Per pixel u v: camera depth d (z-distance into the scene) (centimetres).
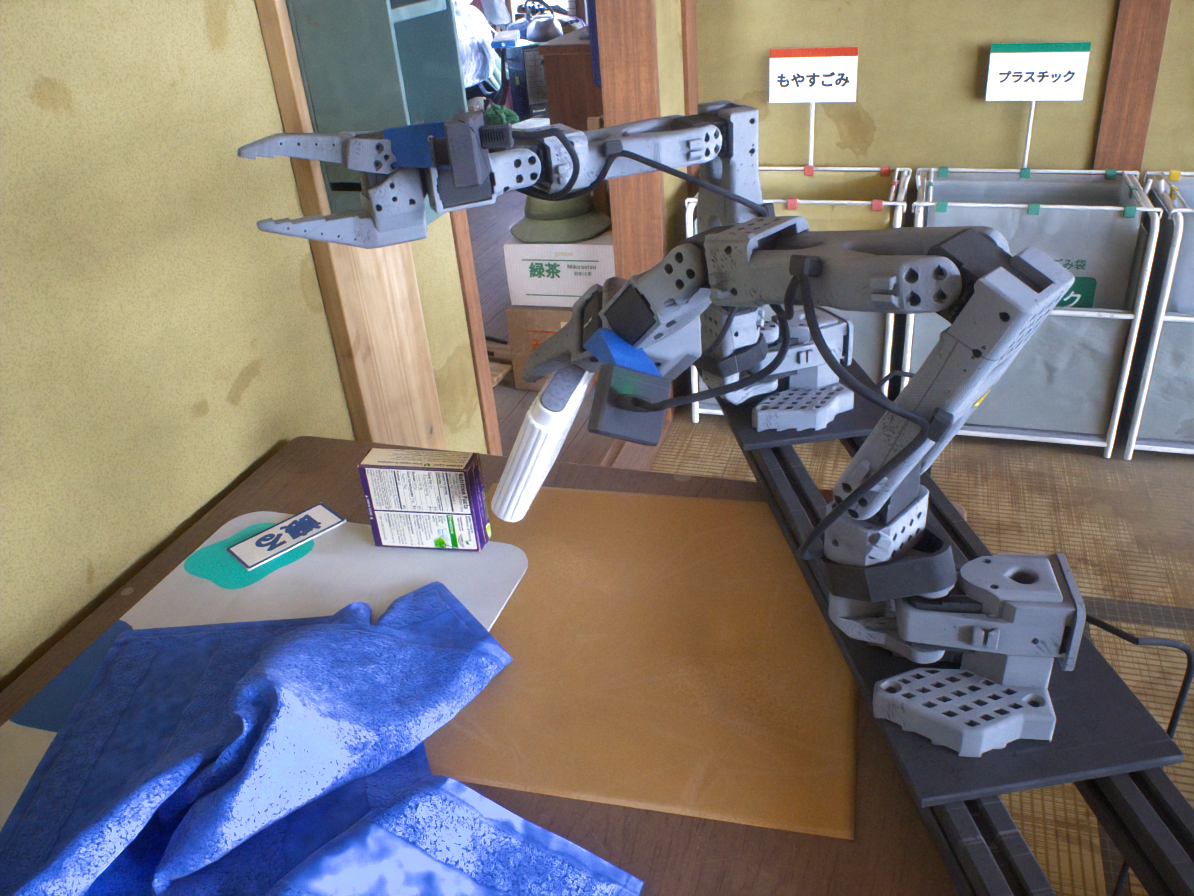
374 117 84.1
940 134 217.9
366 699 54.1
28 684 61.7
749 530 70.8
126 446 72.0
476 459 68.5
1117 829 45.0
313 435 95.0
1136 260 188.4
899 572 47.1
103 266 68.3
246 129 81.4
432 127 54.7
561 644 61.4
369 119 84.3
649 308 49.9
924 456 47.5
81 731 56.7
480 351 128.7
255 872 45.4
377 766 50.8
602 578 67.1
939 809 45.2
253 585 69.1
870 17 210.2
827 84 217.4
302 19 81.5
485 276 340.4
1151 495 193.0
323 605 66.4
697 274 47.7
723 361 73.1
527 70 566.3
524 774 52.4
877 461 43.6
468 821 46.0
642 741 53.8
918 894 44.3
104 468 70.1
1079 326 194.4
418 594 65.9
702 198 70.8
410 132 55.3
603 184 249.9
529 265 239.7
